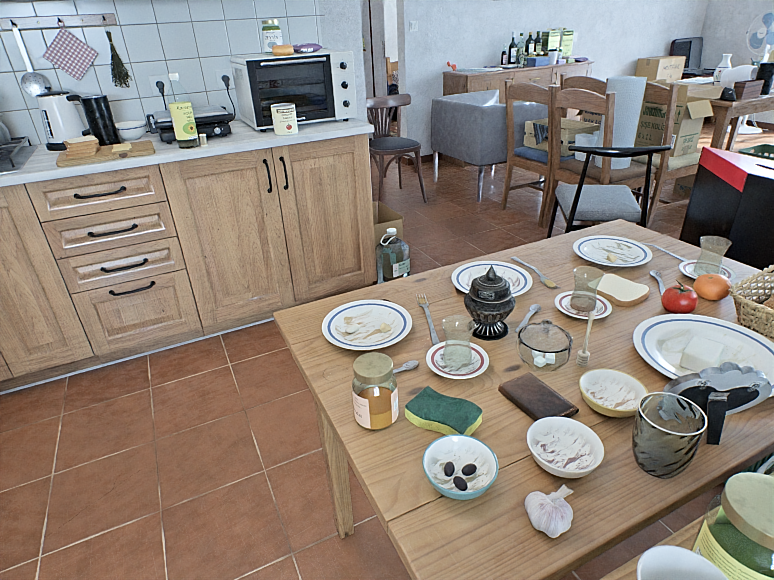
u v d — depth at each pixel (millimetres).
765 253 1807
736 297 957
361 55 2637
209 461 1695
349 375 906
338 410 826
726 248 1823
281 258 2299
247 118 2260
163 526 1481
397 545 618
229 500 1551
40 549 1434
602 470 693
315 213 2279
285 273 2340
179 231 2046
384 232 2715
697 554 450
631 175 2893
